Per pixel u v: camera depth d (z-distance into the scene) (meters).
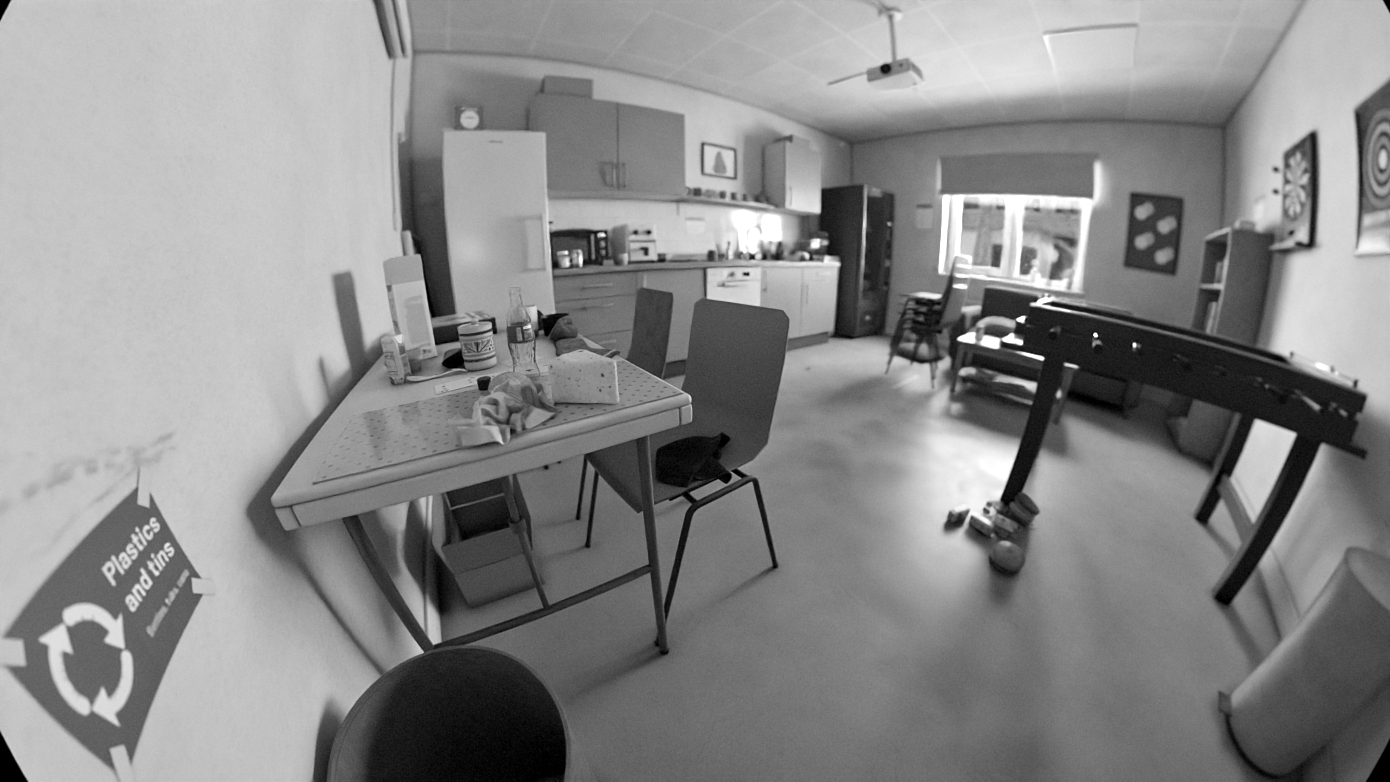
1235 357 0.472
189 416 0.186
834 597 0.969
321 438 0.409
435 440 0.422
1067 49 1.262
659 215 3.068
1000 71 1.821
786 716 0.643
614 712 0.658
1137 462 1.331
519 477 1.596
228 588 0.180
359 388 0.623
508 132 1.707
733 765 0.544
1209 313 1.254
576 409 0.525
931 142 3.405
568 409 0.525
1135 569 0.753
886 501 1.387
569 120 2.149
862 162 4.223
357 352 0.785
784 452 1.815
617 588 1.030
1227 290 0.944
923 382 2.755
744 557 1.157
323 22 0.407
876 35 1.802
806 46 2.080
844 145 4.200
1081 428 1.796
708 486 1.558
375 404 0.541
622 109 2.323
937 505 1.323
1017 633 0.716
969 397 2.414
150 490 0.119
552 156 2.169
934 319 2.566
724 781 0.511
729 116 3.169
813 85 2.717
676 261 2.814
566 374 0.526
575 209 2.650
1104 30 0.945
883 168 4.008
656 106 2.751
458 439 0.414
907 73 1.560
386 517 0.740
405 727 0.300
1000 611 0.801
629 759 0.554
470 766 0.376
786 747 0.573
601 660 0.791
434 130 1.906
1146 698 0.379
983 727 0.512
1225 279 0.944
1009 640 0.704
